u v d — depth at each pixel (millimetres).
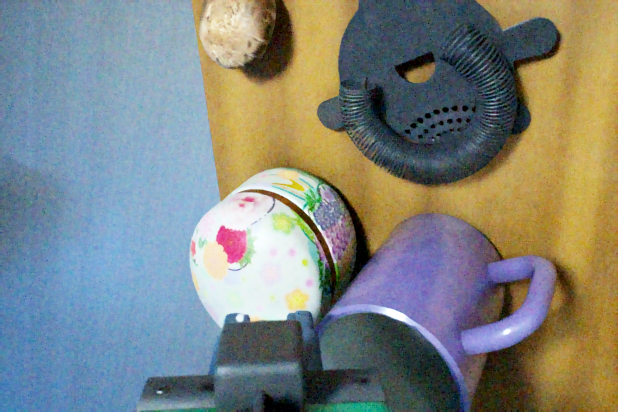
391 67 311
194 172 1680
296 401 172
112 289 2069
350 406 180
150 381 197
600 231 307
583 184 302
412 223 338
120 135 1760
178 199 1750
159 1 1510
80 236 2038
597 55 277
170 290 1926
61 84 1794
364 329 346
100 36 1648
